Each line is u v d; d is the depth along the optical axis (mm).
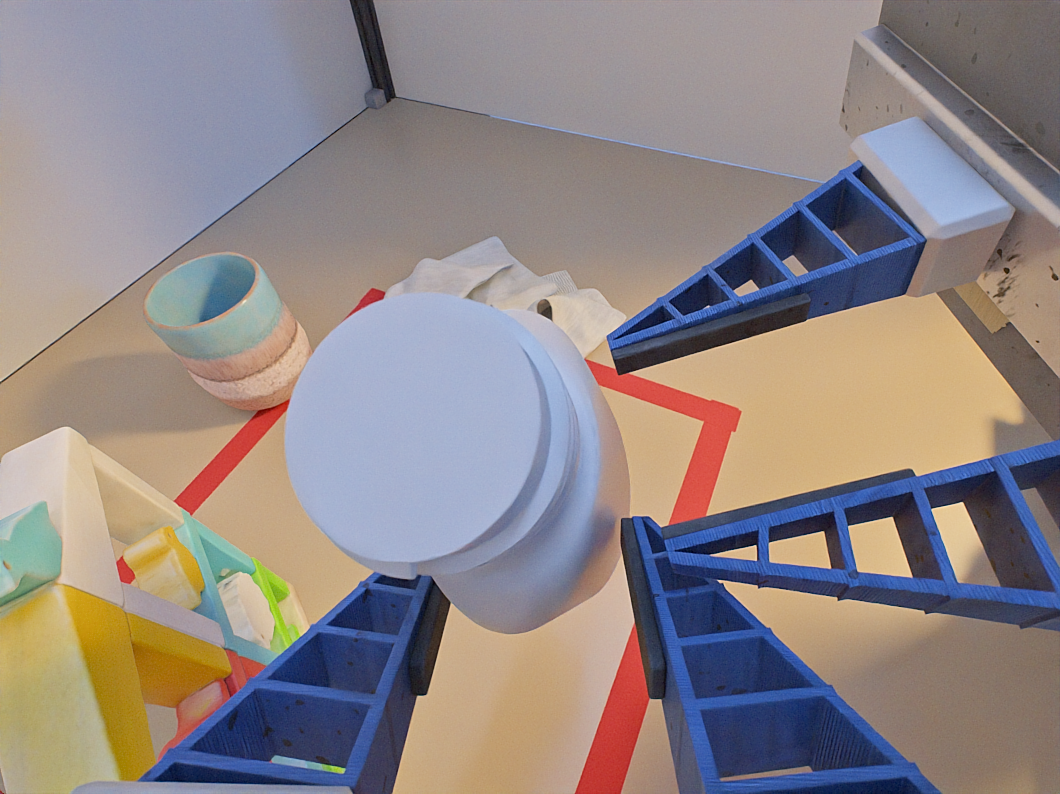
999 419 378
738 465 365
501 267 466
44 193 425
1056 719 271
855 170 89
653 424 388
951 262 82
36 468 168
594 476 61
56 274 450
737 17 488
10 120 392
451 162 615
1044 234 73
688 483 358
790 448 371
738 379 409
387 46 669
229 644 202
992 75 80
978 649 292
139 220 495
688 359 423
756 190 557
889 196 85
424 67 668
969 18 81
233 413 410
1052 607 54
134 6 438
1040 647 291
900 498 65
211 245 539
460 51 631
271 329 360
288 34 569
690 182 570
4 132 391
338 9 615
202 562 222
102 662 132
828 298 86
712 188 562
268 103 575
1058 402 86
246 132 563
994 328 94
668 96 565
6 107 388
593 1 530
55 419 414
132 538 217
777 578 65
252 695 59
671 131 591
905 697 280
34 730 120
